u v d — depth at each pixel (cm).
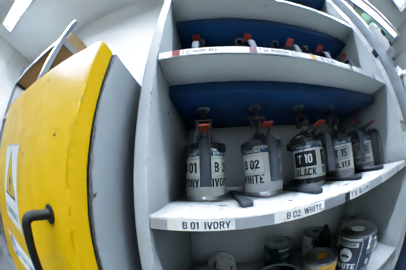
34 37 80.8
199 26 44.1
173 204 29.5
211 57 27.3
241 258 47.4
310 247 34.5
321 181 30.7
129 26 94.0
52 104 14.2
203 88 35.2
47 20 73.1
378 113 28.7
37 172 11.7
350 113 43.8
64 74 15.6
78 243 9.9
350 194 17.0
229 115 49.2
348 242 20.3
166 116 33.3
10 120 17.3
